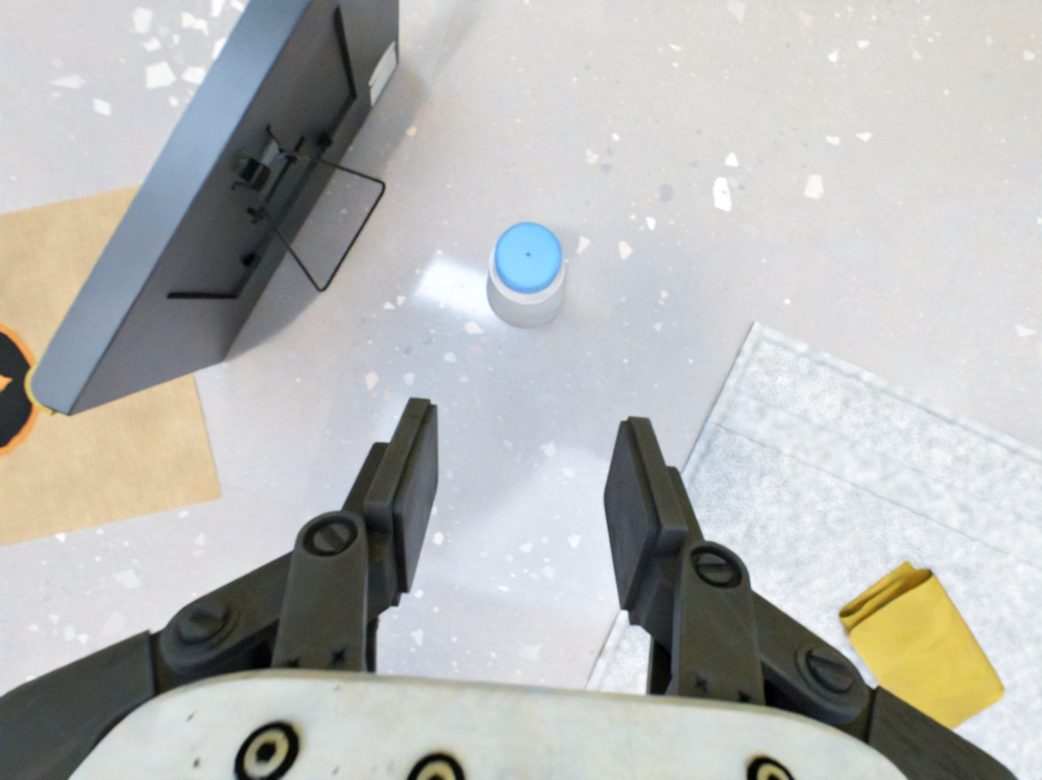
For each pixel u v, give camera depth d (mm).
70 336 191
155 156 365
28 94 363
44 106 363
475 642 377
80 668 70
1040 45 369
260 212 266
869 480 373
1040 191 372
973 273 373
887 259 372
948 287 373
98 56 362
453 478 373
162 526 372
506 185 368
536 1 365
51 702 66
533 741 54
